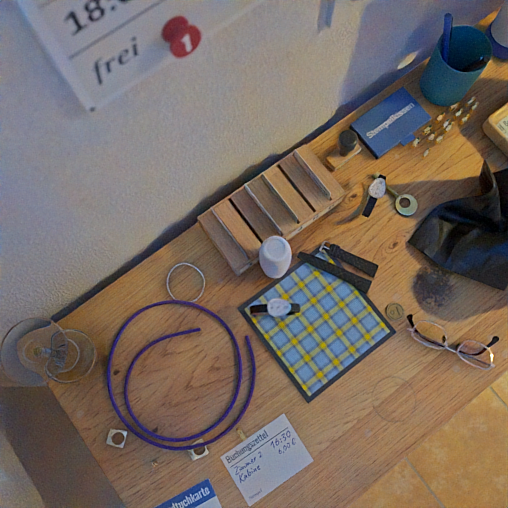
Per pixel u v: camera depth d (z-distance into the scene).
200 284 0.770
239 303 0.763
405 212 0.791
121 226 0.681
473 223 0.788
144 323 0.756
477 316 0.758
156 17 0.389
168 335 0.746
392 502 1.397
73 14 0.337
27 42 0.347
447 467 1.418
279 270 0.703
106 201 0.599
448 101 0.822
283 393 0.732
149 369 0.740
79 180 0.526
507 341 0.749
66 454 0.957
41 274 0.646
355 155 0.820
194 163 0.667
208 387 0.734
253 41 0.523
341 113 0.877
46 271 0.648
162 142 0.571
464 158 0.818
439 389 0.733
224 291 0.767
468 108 0.839
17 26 0.332
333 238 0.787
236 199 0.764
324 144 0.824
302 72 0.653
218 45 0.490
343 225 0.792
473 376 0.737
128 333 0.753
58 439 0.969
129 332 0.753
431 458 1.424
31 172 0.465
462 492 1.403
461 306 0.761
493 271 0.749
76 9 0.336
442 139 0.821
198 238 0.787
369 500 1.398
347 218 0.794
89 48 0.371
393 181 0.809
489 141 0.825
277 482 0.703
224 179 0.780
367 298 0.761
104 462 0.710
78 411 0.727
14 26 0.331
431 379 0.736
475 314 0.758
